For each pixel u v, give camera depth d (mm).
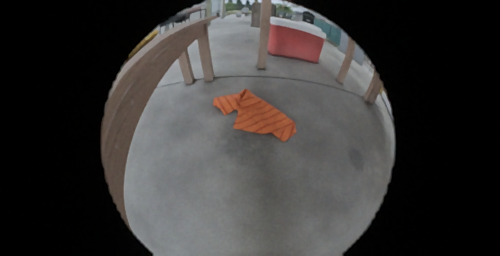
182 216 380
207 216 391
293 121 586
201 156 502
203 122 583
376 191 392
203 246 328
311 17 2315
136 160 472
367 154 516
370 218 303
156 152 500
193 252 307
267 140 544
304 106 653
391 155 502
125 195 367
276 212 405
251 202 423
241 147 526
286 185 453
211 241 343
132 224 288
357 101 751
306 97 693
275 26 698
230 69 817
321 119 615
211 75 701
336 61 1180
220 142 534
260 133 557
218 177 464
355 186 433
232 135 552
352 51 497
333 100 707
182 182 445
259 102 638
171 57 230
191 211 394
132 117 137
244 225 381
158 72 193
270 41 874
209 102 647
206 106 633
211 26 2128
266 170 481
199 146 523
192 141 533
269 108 620
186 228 358
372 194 391
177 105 642
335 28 1368
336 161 499
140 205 367
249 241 351
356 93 817
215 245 336
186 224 366
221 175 468
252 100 614
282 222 386
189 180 452
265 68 834
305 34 718
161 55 182
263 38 607
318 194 432
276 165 492
